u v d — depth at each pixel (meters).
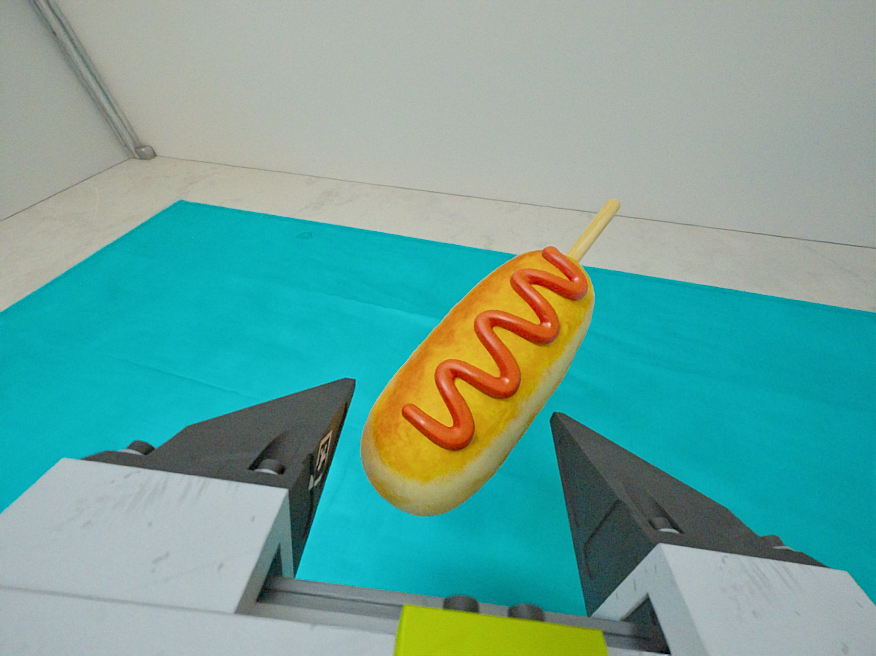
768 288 0.368
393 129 0.474
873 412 0.272
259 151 0.561
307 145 0.529
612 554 0.092
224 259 0.423
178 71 0.508
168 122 0.575
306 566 0.215
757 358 0.309
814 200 0.391
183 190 0.543
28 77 0.494
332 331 0.342
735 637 0.064
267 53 0.454
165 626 0.051
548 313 0.128
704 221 0.439
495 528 0.227
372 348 0.327
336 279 0.394
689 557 0.074
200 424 0.090
